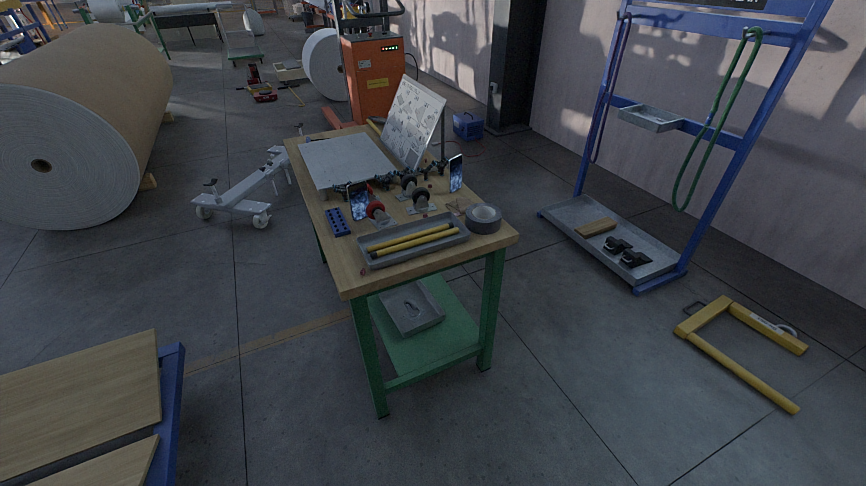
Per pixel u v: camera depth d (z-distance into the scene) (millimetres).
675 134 2586
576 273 2194
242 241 2512
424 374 1500
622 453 1406
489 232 1192
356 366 1729
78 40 3222
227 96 5176
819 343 1775
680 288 2080
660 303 1995
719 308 1895
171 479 1176
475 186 3036
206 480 1363
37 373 1308
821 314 1913
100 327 1946
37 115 2226
